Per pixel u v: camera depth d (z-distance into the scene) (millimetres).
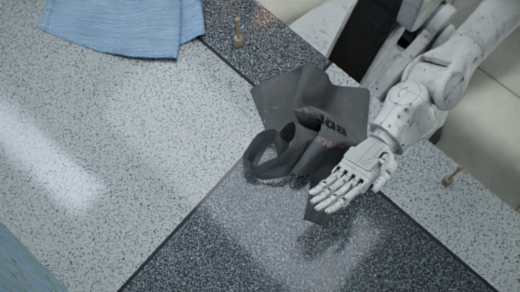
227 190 1446
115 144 1480
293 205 1435
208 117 1499
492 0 1321
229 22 1572
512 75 2341
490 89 2325
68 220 1427
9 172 1461
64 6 1584
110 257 1403
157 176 1457
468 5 2427
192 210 1433
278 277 1388
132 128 1491
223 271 1393
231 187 1448
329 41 1964
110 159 1469
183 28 1560
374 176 1195
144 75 1531
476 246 1407
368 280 1386
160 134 1487
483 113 2298
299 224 1423
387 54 1715
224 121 1495
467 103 2309
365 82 1741
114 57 1545
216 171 1460
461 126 2283
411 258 1399
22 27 1570
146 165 1465
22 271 1093
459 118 2293
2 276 912
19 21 1575
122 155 1472
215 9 1583
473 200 1437
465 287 1380
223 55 1546
